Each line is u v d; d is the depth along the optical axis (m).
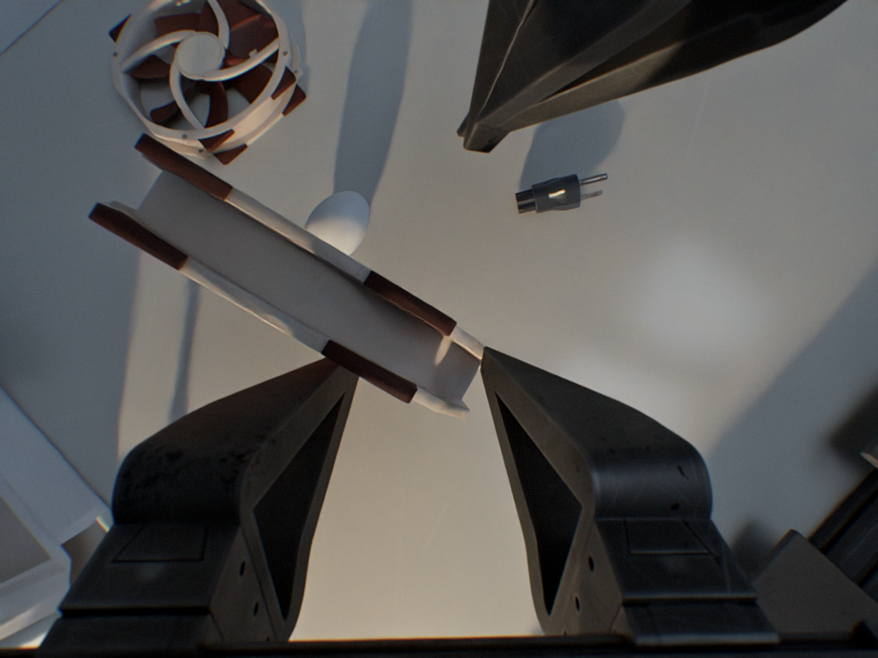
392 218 0.355
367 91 0.376
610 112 0.353
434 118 0.366
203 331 0.354
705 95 0.348
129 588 0.060
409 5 0.386
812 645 0.060
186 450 0.071
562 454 0.082
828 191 0.327
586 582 0.074
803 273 0.319
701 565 0.065
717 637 0.058
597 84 0.098
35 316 0.370
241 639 0.070
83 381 0.356
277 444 0.081
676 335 0.320
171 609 0.059
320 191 0.365
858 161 0.329
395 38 0.382
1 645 0.218
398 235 0.352
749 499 0.298
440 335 0.136
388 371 0.117
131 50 0.384
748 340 0.315
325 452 0.114
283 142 0.376
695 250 0.329
